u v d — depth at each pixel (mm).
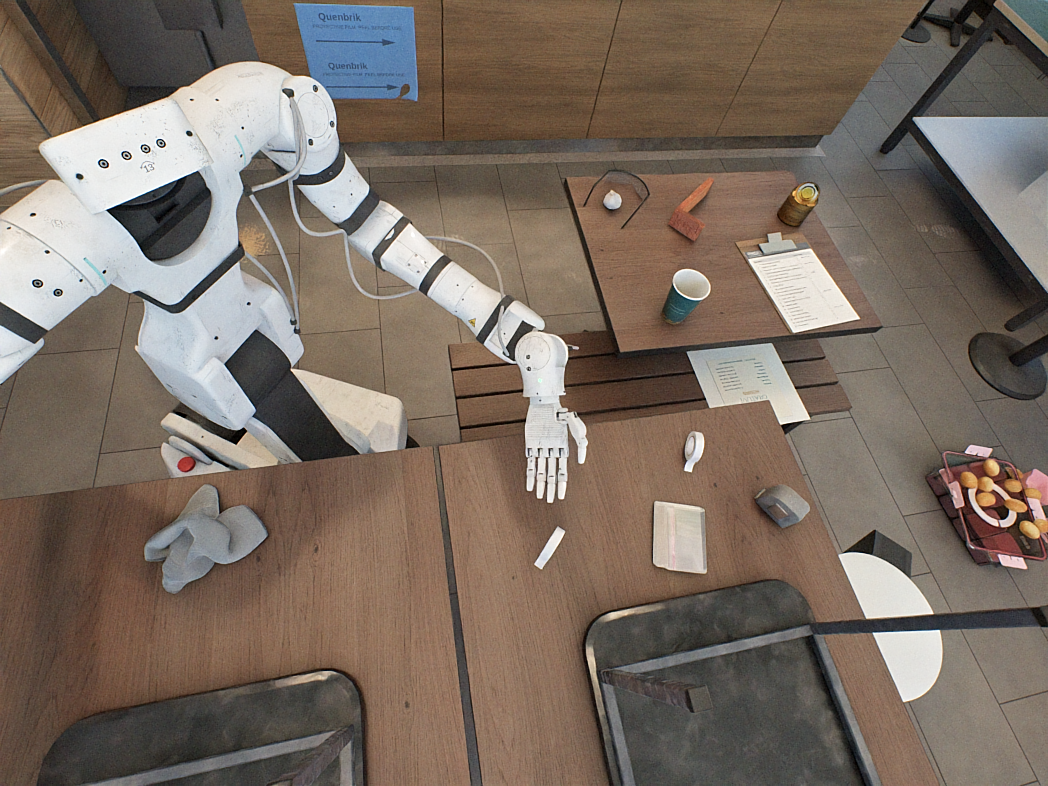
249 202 2296
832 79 2565
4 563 880
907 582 1222
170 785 749
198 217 652
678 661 890
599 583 981
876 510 1960
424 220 2370
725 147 2869
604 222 1486
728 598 965
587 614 954
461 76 2218
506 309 931
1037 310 2354
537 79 2291
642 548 1020
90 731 766
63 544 904
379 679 866
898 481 2030
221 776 760
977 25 3971
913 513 1973
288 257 2182
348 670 867
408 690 864
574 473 1076
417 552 967
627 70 2330
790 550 1052
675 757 841
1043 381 2325
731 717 876
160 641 854
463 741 840
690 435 1112
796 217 1544
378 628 901
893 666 1125
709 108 2583
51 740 779
